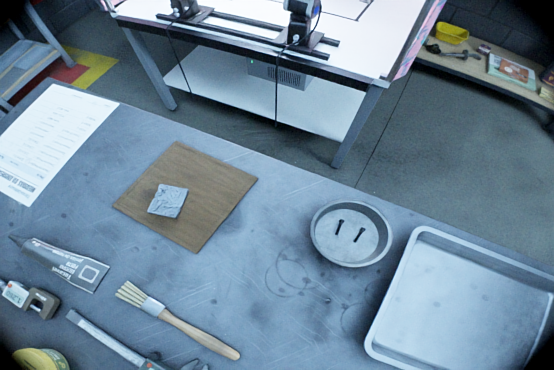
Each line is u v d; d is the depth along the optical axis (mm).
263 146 1569
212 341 380
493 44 1718
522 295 406
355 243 436
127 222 464
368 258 416
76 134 542
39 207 474
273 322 399
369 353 346
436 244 439
